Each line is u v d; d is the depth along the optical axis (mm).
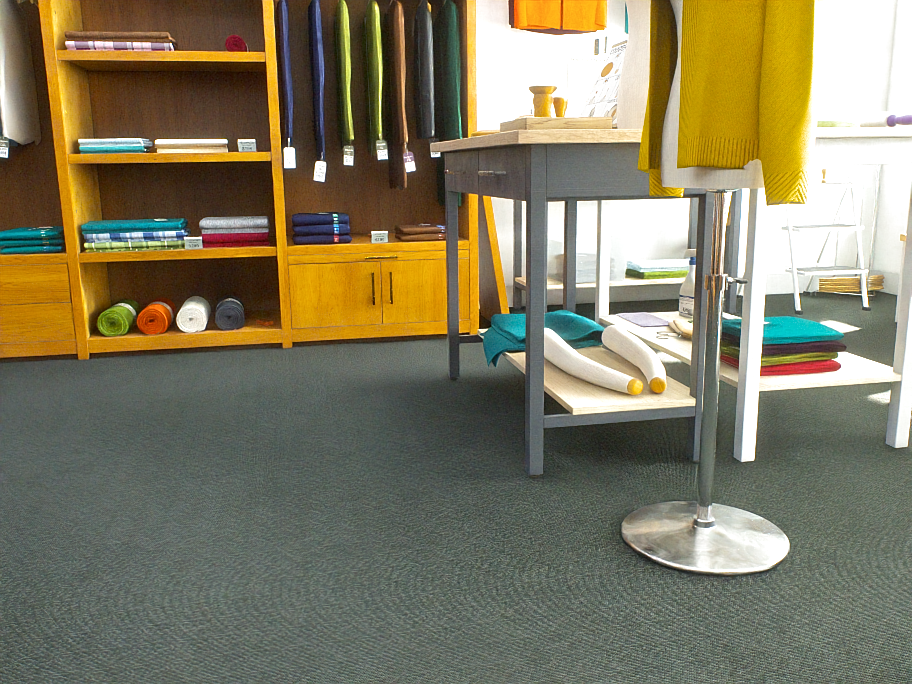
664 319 3234
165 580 1690
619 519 1946
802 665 1373
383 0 4175
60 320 3623
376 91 3716
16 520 1992
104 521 1978
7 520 1992
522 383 3164
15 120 3576
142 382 3266
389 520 1959
